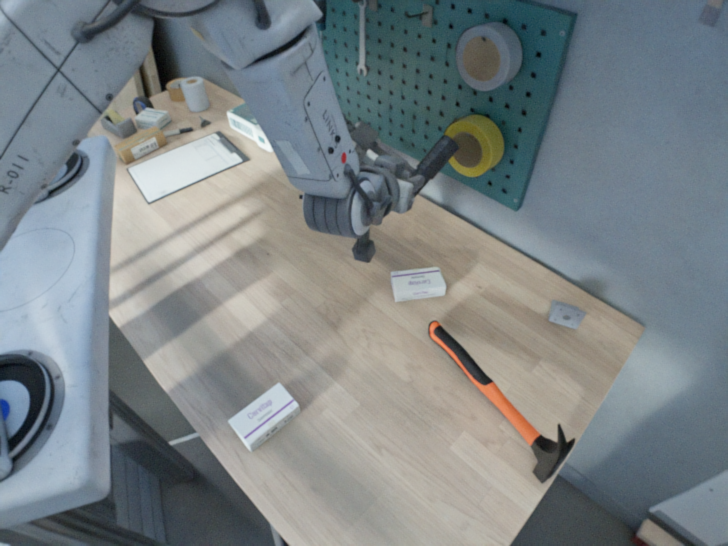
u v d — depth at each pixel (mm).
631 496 1276
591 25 648
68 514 606
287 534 639
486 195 993
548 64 714
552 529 1384
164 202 1166
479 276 979
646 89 645
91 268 445
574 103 746
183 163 1280
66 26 196
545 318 901
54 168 235
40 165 228
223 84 1635
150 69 1711
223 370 827
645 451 1118
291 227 1091
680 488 1093
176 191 1192
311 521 652
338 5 967
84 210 503
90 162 572
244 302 936
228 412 771
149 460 1113
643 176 730
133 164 1292
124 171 1269
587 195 833
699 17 535
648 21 586
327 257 1022
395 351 854
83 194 524
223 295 950
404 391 798
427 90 936
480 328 887
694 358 852
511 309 918
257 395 793
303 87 315
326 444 733
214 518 1226
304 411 773
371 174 505
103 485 325
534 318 902
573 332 877
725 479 941
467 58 753
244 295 949
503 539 630
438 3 814
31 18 184
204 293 954
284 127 338
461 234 1069
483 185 982
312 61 318
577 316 849
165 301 939
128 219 1122
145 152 1314
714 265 719
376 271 992
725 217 662
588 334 873
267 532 1203
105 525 701
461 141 876
